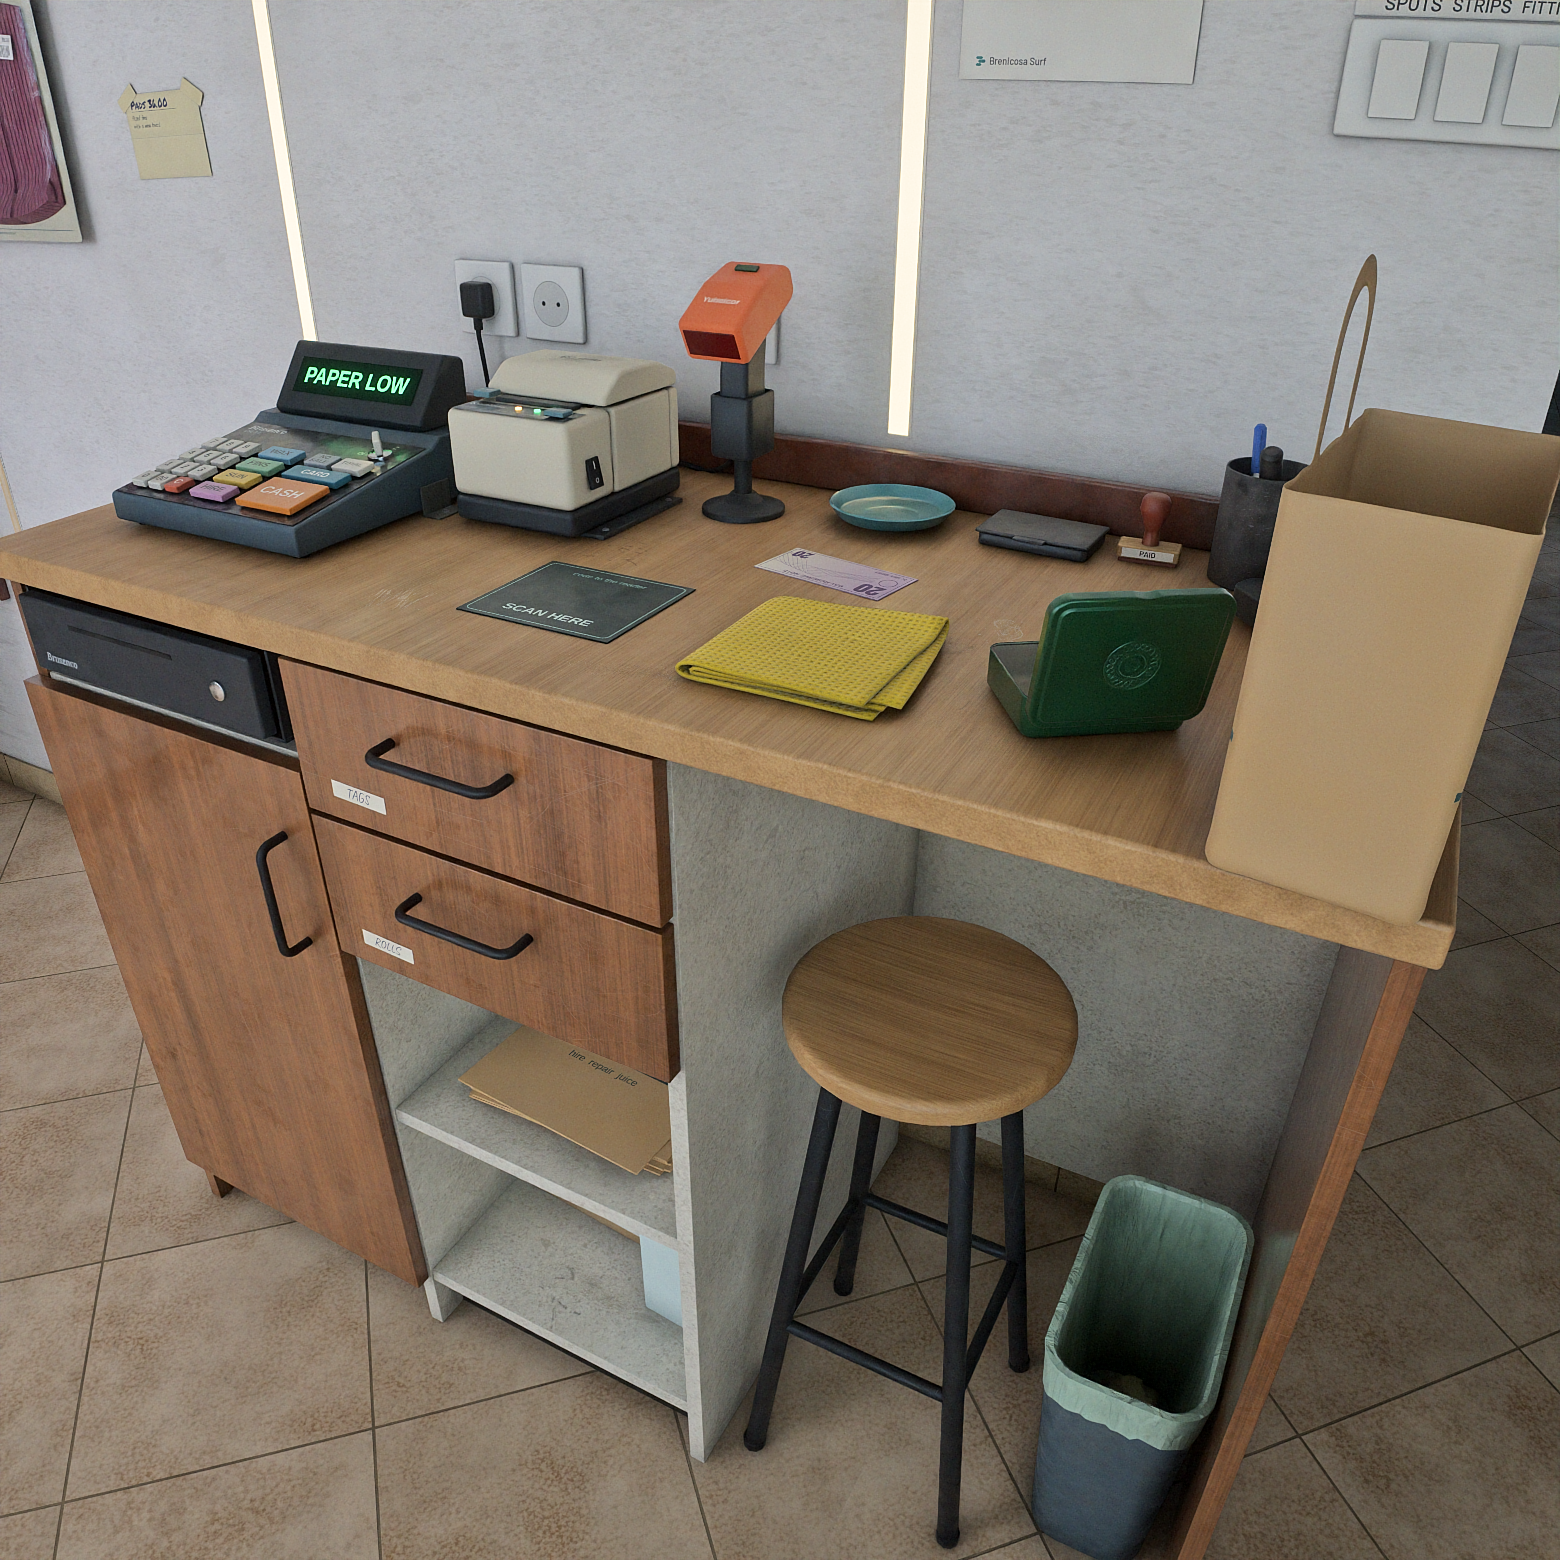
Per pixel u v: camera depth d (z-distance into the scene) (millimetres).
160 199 1589
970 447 1220
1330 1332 1425
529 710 857
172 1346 1391
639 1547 1204
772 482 1300
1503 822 2463
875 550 1109
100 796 1216
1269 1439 1307
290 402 1261
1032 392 1165
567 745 859
